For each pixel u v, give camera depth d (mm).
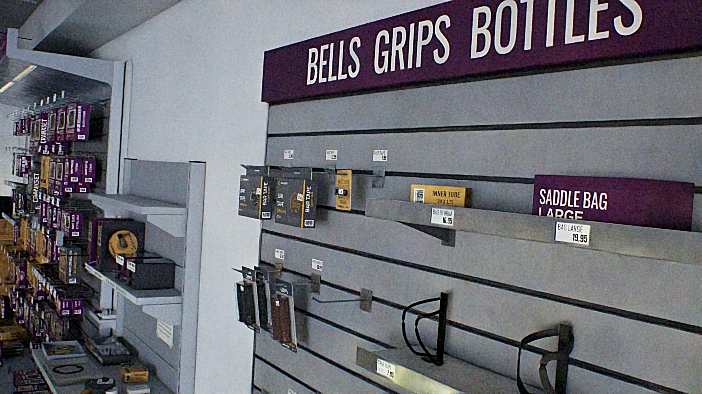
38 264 4737
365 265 1617
